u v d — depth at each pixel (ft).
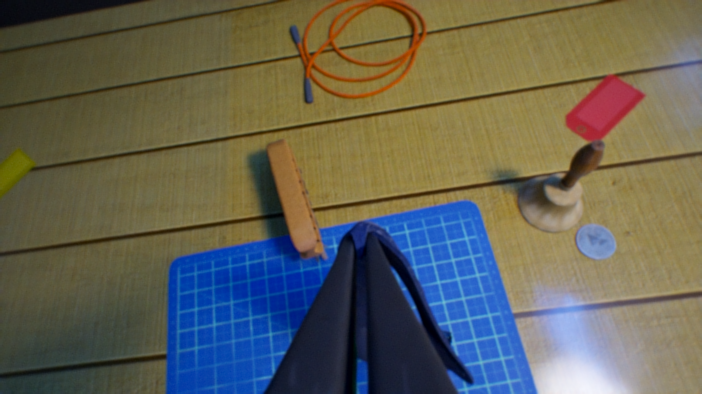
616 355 1.544
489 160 1.929
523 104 2.024
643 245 1.687
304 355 0.290
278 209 1.973
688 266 1.633
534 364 1.568
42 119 2.410
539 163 1.890
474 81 2.115
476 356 1.599
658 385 1.489
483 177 1.899
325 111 2.165
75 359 1.813
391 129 2.067
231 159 2.123
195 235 1.977
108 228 2.056
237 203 2.016
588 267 1.682
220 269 1.883
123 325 1.846
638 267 1.656
